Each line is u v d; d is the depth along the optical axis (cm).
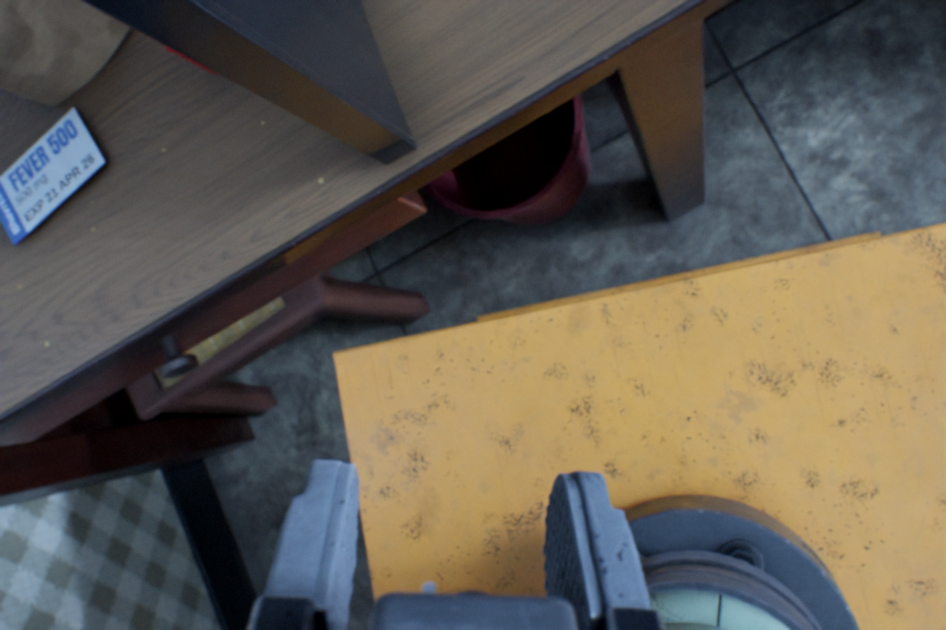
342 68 33.7
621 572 15.9
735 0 101.4
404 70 40.6
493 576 52.6
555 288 112.7
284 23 29.2
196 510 122.7
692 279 49.2
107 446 97.5
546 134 113.4
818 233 102.1
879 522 45.5
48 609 92.7
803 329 47.1
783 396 47.3
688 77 53.5
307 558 15.6
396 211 50.1
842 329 46.4
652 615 14.9
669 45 46.4
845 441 46.2
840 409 46.3
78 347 46.6
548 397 51.8
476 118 39.2
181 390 96.8
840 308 46.5
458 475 53.6
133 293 45.5
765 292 47.8
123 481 112.7
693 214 107.1
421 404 54.6
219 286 43.8
